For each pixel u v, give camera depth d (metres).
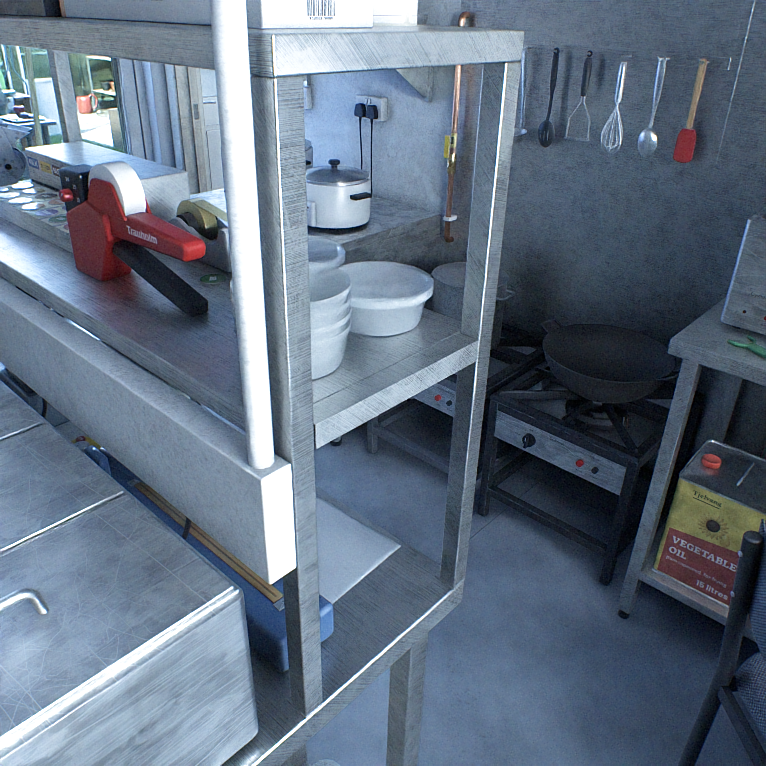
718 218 2.018
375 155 2.852
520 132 2.343
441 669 1.842
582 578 2.148
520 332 2.598
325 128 2.996
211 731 0.628
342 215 2.405
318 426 0.567
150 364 0.679
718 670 1.342
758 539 1.165
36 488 0.705
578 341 2.296
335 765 1.360
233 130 0.425
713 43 1.868
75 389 0.761
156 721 0.566
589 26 2.080
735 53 1.839
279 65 0.418
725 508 1.697
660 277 2.201
